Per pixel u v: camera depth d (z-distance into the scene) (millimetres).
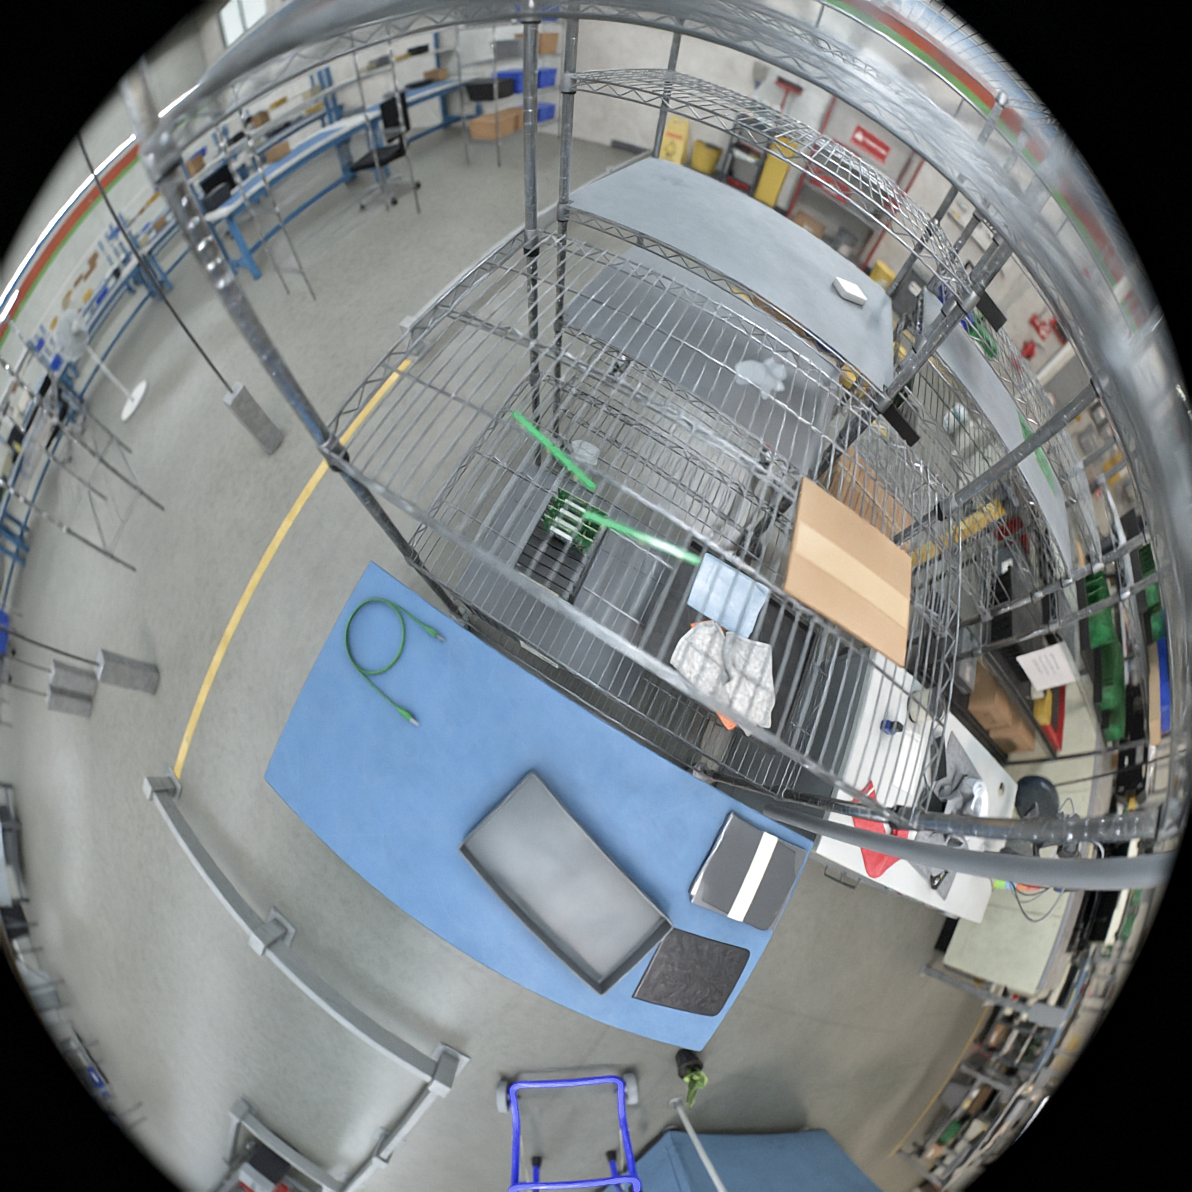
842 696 883
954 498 523
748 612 848
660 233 678
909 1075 861
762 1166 598
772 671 826
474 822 580
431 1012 1114
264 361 308
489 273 566
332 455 465
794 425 990
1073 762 730
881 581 453
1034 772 1020
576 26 286
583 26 1570
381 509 671
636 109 2382
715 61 1542
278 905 1161
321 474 1662
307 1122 746
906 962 1166
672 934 545
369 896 1231
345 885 1232
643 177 775
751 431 967
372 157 1972
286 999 1023
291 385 359
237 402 1314
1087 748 648
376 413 1760
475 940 527
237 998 955
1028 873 173
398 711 615
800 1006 1150
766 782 1057
